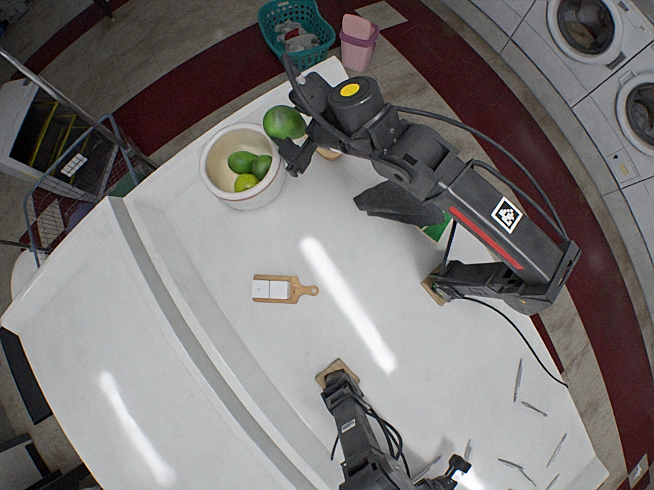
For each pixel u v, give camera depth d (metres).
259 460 0.611
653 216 1.260
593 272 1.591
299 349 0.731
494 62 1.823
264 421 0.627
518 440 0.682
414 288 0.754
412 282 0.756
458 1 1.782
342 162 0.802
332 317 0.743
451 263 0.626
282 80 1.773
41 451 1.356
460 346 0.730
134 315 0.739
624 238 1.600
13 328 0.685
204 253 0.766
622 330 1.523
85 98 1.793
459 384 0.715
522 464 0.667
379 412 0.706
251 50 1.818
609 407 1.434
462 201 0.313
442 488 0.463
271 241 0.771
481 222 0.311
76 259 0.735
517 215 0.307
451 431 0.694
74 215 1.128
